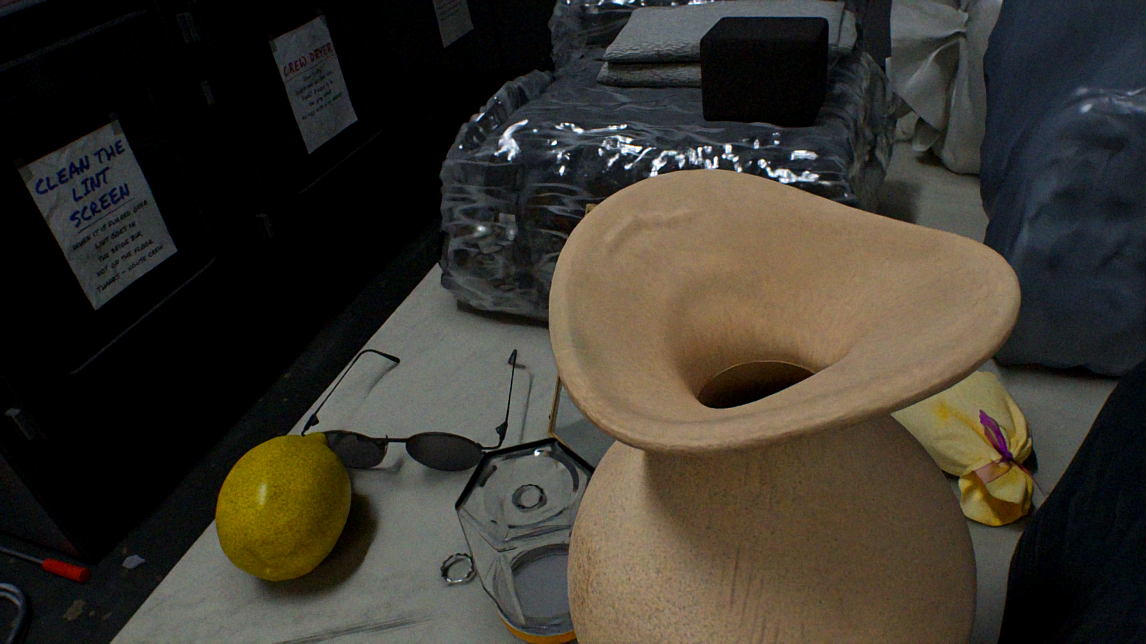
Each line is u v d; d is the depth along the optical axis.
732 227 0.253
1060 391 0.496
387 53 2.150
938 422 0.443
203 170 1.539
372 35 2.025
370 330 2.000
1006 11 0.540
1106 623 0.222
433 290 0.701
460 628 0.410
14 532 1.487
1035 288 0.466
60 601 1.375
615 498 0.256
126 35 1.333
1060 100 0.443
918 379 0.162
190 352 1.620
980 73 0.672
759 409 0.176
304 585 0.445
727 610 0.218
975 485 0.425
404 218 2.359
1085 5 0.460
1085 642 0.220
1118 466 0.304
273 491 0.419
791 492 0.218
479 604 0.421
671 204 0.254
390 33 2.143
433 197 2.452
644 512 0.243
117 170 1.346
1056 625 0.260
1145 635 0.195
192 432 1.643
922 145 0.780
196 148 1.516
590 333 0.215
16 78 1.151
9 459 1.259
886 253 0.237
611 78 0.621
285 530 0.414
